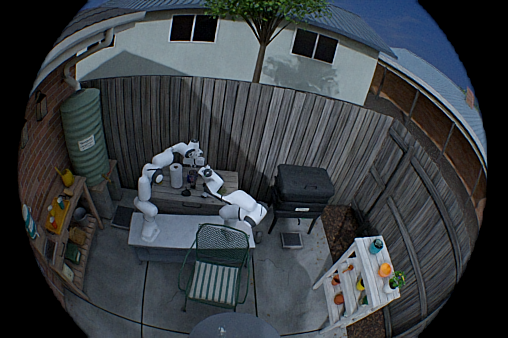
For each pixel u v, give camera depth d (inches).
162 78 80.46
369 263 59.54
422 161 76.77
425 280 58.18
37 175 50.02
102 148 80.94
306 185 92.87
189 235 82.36
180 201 88.85
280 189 97.84
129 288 73.29
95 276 70.54
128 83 79.15
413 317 52.97
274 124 97.40
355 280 67.81
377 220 106.15
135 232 77.28
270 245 105.79
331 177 118.80
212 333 47.32
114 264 79.41
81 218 80.66
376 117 96.06
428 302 48.27
